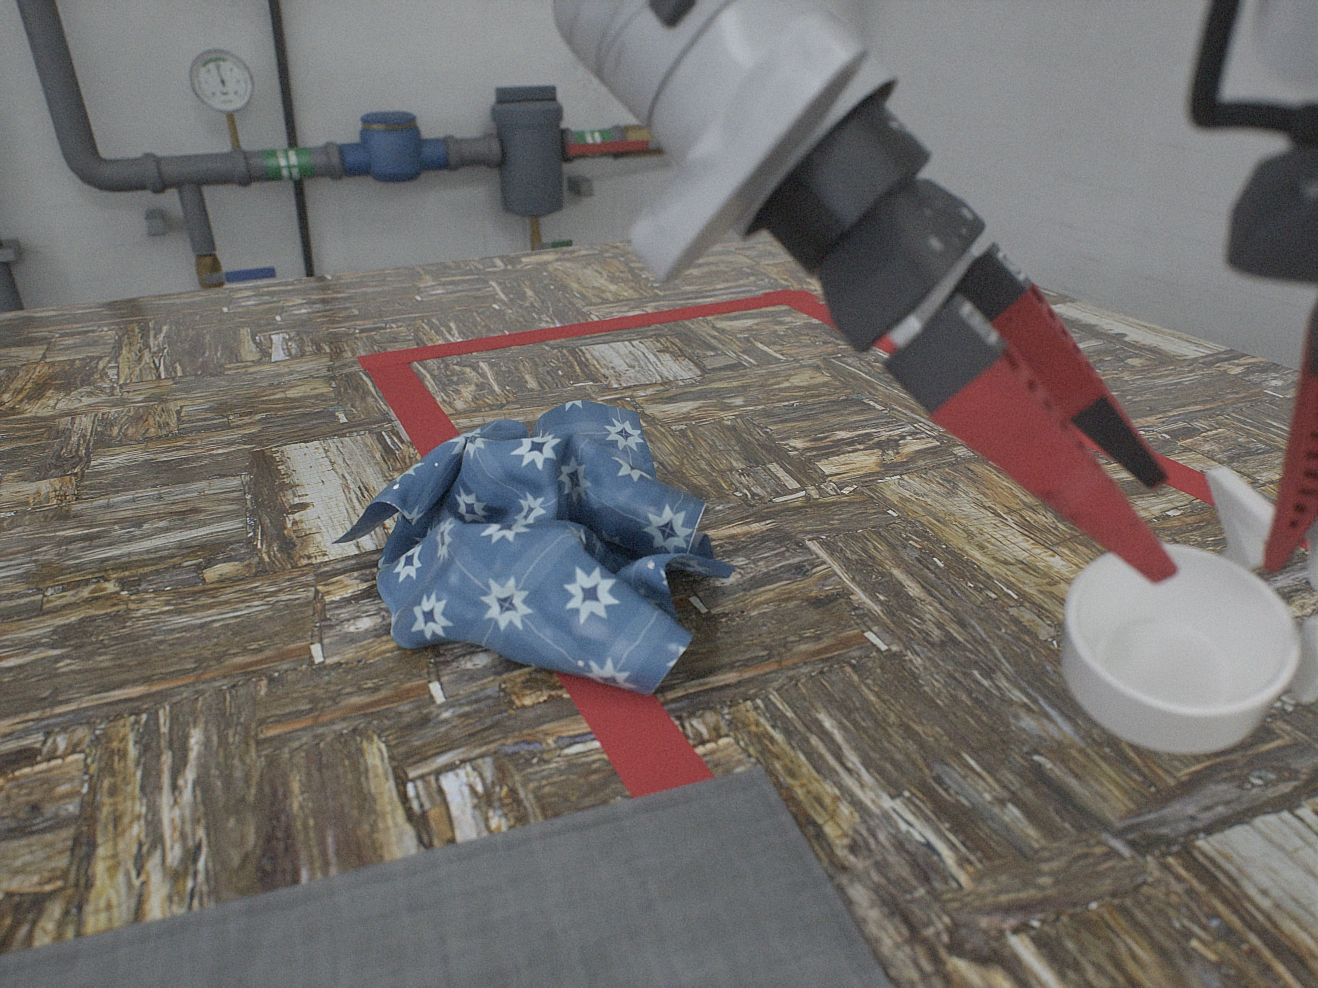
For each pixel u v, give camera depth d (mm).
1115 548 291
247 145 1714
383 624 499
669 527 490
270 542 573
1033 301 350
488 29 1805
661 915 340
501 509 518
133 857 364
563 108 1935
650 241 285
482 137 1781
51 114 1472
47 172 1601
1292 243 211
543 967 322
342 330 935
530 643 445
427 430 720
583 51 321
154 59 1596
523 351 880
